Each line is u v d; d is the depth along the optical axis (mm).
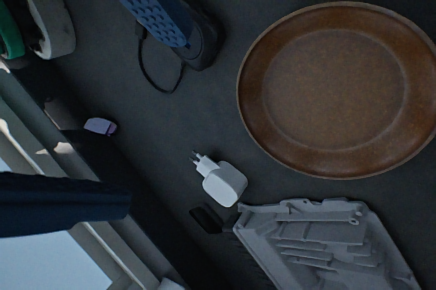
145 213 536
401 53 135
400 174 182
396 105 154
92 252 562
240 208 335
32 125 469
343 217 221
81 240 555
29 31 338
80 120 511
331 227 238
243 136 267
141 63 308
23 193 52
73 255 552
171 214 577
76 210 64
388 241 215
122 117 438
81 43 377
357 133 181
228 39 209
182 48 221
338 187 225
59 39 354
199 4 201
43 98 479
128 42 300
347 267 235
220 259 543
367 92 161
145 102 357
